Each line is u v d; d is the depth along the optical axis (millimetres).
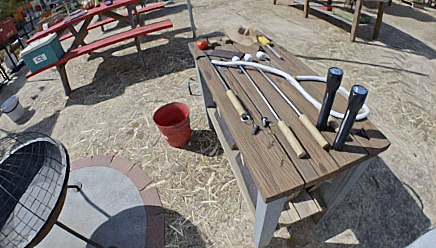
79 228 1030
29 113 2069
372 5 3962
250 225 989
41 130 1772
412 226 797
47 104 2132
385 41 2362
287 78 726
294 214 806
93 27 2753
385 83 1674
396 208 893
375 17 3209
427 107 1383
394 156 1124
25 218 734
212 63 901
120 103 1881
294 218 794
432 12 4239
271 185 465
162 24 2056
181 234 991
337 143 488
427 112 1342
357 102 384
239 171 992
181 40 2819
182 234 991
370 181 1042
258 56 864
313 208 811
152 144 1458
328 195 776
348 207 965
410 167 1042
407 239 760
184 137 1357
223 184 1176
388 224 847
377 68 1869
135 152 1422
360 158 481
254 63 798
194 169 1271
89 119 1773
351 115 416
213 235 973
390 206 910
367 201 964
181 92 1870
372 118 1383
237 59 841
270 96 693
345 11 2482
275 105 658
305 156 508
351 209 954
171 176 1252
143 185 1217
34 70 1812
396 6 4144
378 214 899
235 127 608
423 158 1061
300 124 588
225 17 3417
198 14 3776
